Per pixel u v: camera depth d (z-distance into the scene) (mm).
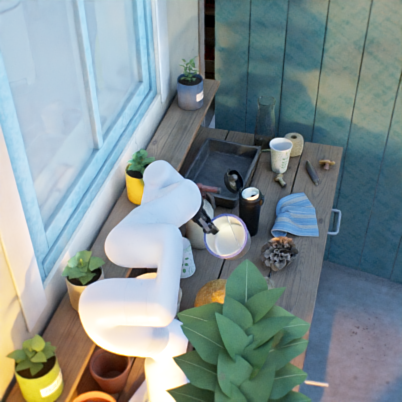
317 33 2358
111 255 1204
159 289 1123
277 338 704
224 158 2383
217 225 1732
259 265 1985
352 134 2558
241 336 690
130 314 1129
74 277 1490
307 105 2567
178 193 1366
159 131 2150
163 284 1128
